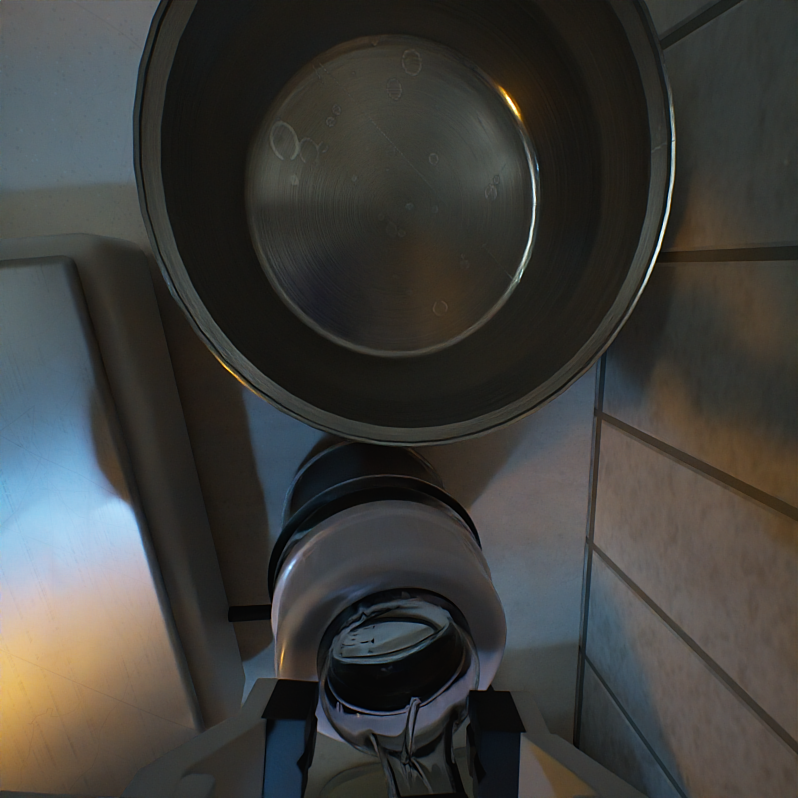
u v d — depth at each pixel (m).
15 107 0.147
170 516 0.147
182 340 0.174
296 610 0.116
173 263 0.124
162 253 0.122
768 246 0.126
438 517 0.137
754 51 0.124
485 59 0.159
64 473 0.126
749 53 0.126
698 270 0.149
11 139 0.149
